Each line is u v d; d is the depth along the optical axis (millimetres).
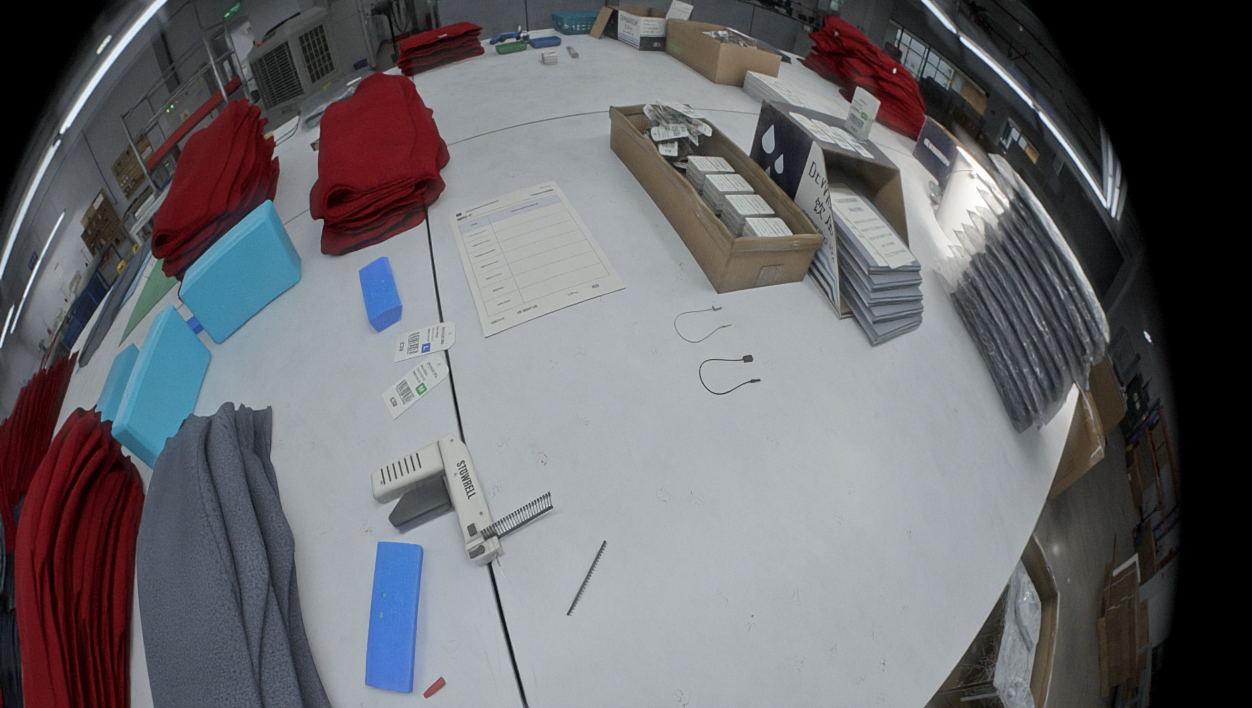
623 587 383
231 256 446
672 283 527
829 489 412
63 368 660
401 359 491
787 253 477
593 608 377
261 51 1573
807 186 463
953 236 659
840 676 337
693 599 376
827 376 470
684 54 972
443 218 606
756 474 421
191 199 475
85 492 295
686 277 532
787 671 345
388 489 402
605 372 472
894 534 387
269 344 528
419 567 373
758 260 479
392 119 574
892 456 425
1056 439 435
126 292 789
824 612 363
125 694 304
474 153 699
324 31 1797
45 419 545
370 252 588
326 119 569
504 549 400
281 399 483
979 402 463
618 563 392
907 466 419
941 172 844
